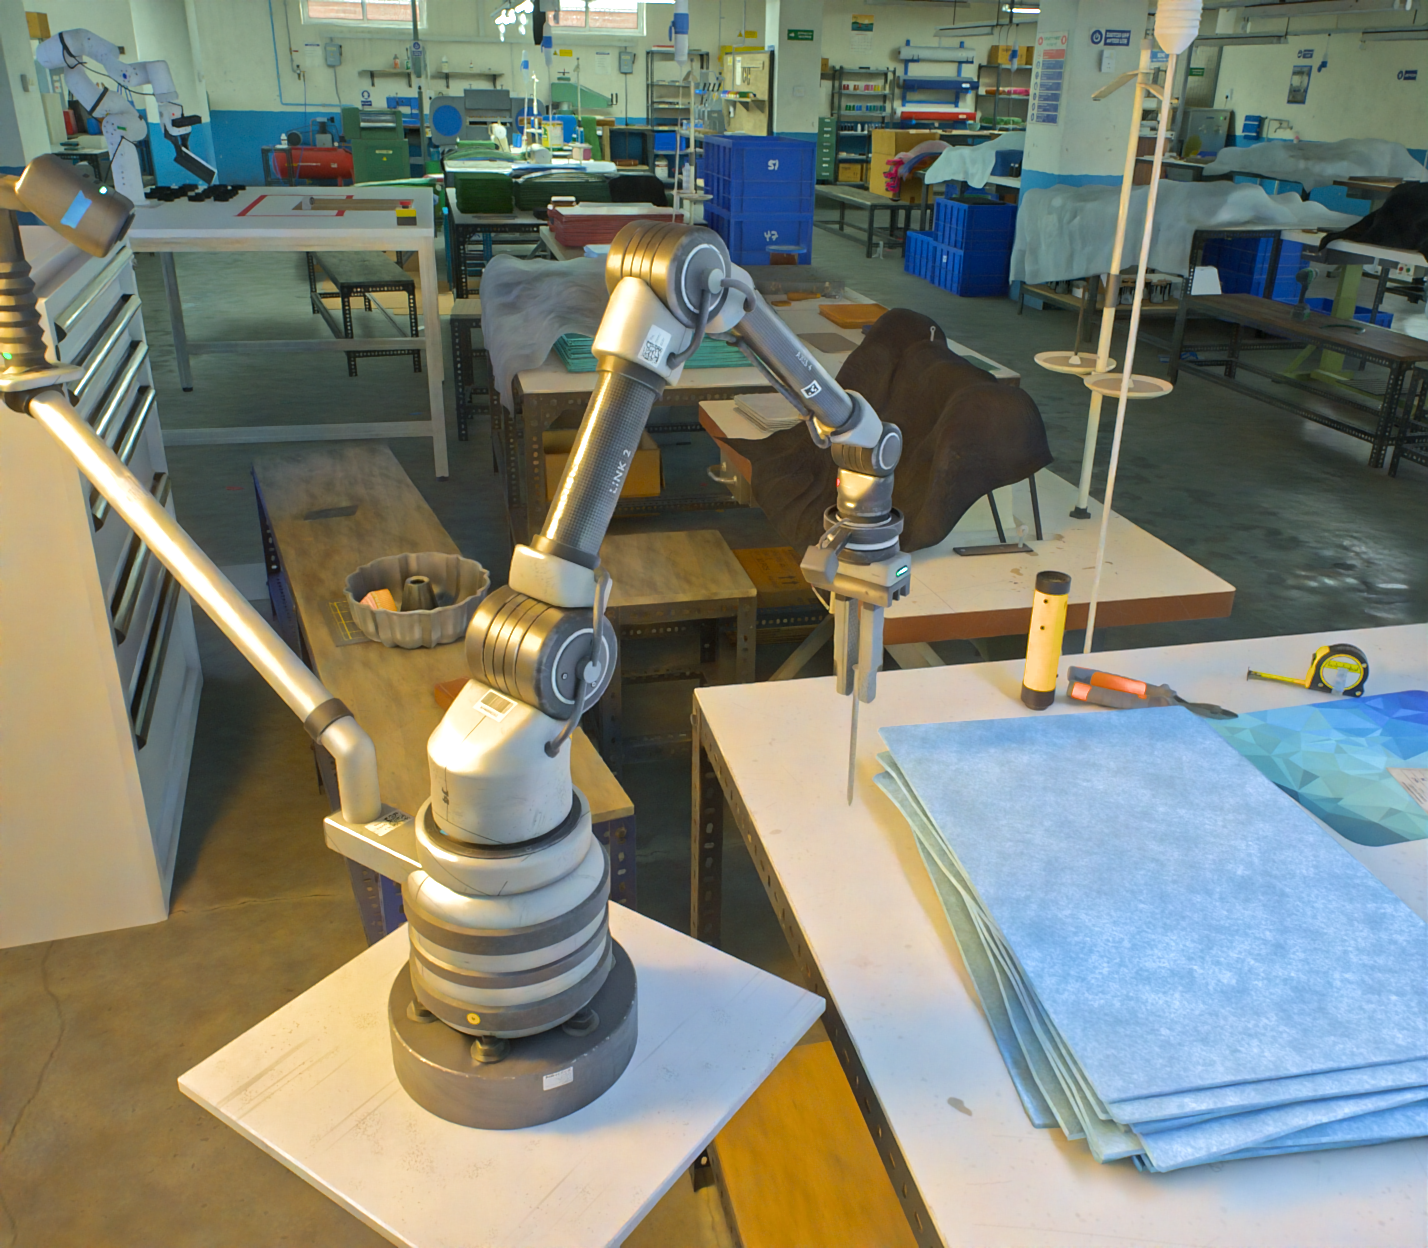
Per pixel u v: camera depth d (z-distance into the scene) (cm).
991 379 194.0
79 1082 185.8
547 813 78.2
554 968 79.8
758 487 212.5
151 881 217.5
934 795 112.4
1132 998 88.0
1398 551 415.5
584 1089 82.7
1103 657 153.3
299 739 282.1
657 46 1586.2
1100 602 170.2
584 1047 82.2
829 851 113.3
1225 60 1570.4
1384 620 360.7
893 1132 83.7
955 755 119.2
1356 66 1352.9
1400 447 490.4
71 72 449.4
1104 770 117.2
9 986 204.7
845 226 1303.9
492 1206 75.9
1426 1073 82.4
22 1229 162.2
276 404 561.3
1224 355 716.1
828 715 137.6
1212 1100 79.7
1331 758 131.2
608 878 83.3
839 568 108.9
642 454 420.2
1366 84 1340.6
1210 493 470.3
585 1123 82.1
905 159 1089.7
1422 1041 84.7
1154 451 523.0
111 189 91.6
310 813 254.2
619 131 1649.4
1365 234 583.8
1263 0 718.2
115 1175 170.4
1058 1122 83.8
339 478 311.4
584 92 1567.7
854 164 1708.1
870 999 95.2
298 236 416.0
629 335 77.1
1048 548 189.0
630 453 79.1
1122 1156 81.1
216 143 1543.0
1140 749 121.1
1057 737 123.0
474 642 78.8
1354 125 1362.2
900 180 1111.7
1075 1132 81.9
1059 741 122.2
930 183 1051.2
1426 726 138.3
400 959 96.8
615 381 78.1
